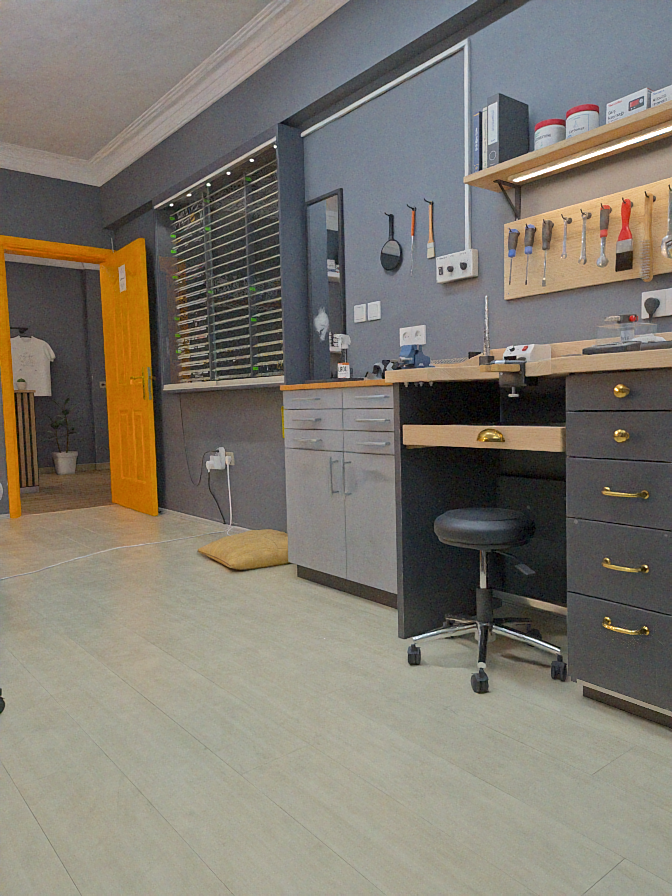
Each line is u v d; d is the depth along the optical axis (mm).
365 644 2267
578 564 1766
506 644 2240
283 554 3369
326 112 3332
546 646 1973
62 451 8576
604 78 2228
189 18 3375
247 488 4153
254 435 4050
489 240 2616
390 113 2991
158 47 3635
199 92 4002
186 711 1816
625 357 1599
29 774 1539
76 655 2250
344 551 2788
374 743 1621
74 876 1207
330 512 2845
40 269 8339
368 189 3131
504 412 2610
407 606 2306
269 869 1204
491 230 2606
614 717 1729
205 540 4060
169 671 2088
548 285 2409
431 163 2823
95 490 6640
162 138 4493
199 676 2043
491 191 2596
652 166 2123
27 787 1488
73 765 1568
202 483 4614
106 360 5677
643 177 2146
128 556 3691
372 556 2652
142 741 1665
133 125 4596
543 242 2369
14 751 1643
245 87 3705
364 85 3100
